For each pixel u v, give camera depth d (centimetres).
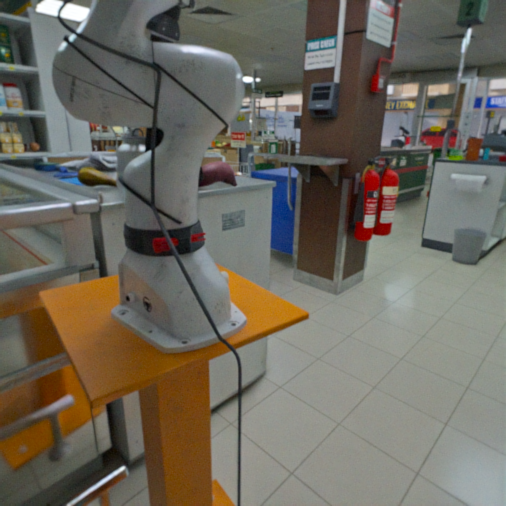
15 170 136.0
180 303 48.1
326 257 248.2
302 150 243.1
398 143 545.6
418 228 431.9
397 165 545.0
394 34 221.4
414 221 466.1
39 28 288.8
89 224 88.8
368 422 140.7
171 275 49.9
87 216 87.9
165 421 60.9
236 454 125.6
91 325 53.1
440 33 485.2
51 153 314.4
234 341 49.9
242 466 121.2
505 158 306.7
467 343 195.3
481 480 118.4
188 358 45.9
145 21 44.0
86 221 88.1
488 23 441.4
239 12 412.3
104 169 157.6
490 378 167.6
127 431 111.8
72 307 58.3
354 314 224.5
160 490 67.8
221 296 51.7
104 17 41.6
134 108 46.6
